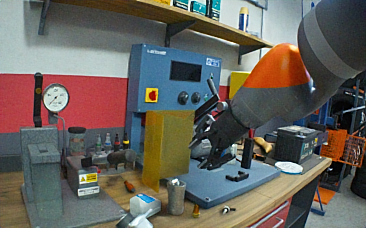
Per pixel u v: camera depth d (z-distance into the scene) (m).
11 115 0.818
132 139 1.127
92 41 1.006
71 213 0.618
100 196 0.753
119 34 1.086
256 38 1.384
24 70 0.827
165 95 1.162
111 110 1.130
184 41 1.351
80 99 1.019
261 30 1.829
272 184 1.013
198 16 1.055
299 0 2.310
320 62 0.334
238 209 0.783
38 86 0.610
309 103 0.461
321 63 0.333
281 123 2.344
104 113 1.109
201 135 0.640
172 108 1.204
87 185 0.712
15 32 0.768
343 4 0.271
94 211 0.655
